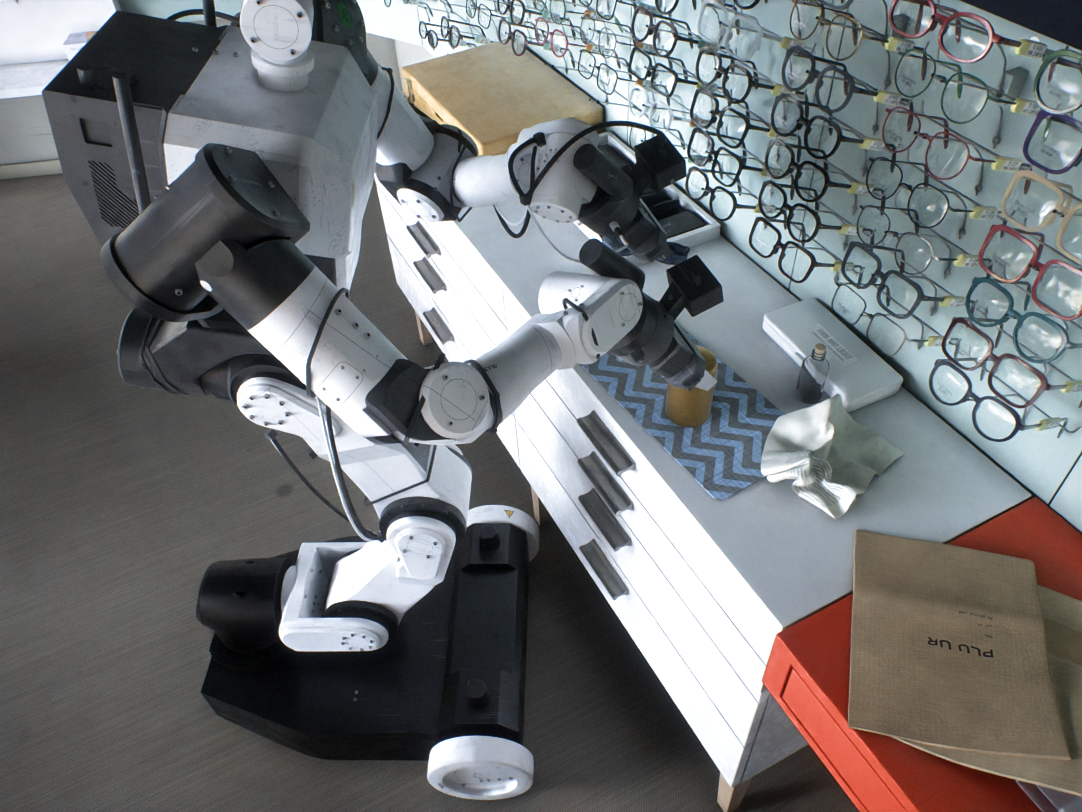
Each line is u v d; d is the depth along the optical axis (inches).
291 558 66.51
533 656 73.07
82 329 107.50
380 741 63.27
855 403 49.49
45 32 116.67
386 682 64.92
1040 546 42.97
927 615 40.20
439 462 53.72
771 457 47.13
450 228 67.81
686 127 62.29
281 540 83.01
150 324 44.86
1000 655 38.70
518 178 45.57
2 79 115.95
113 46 35.14
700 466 47.65
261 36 31.92
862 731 36.95
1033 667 38.13
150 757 68.66
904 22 34.17
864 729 36.75
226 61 35.73
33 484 89.75
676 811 63.70
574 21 71.55
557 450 63.57
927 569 42.03
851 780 38.93
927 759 35.99
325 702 64.06
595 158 41.01
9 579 81.47
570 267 61.22
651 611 57.53
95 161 34.19
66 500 87.98
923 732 36.38
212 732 69.84
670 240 60.93
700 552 46.40
